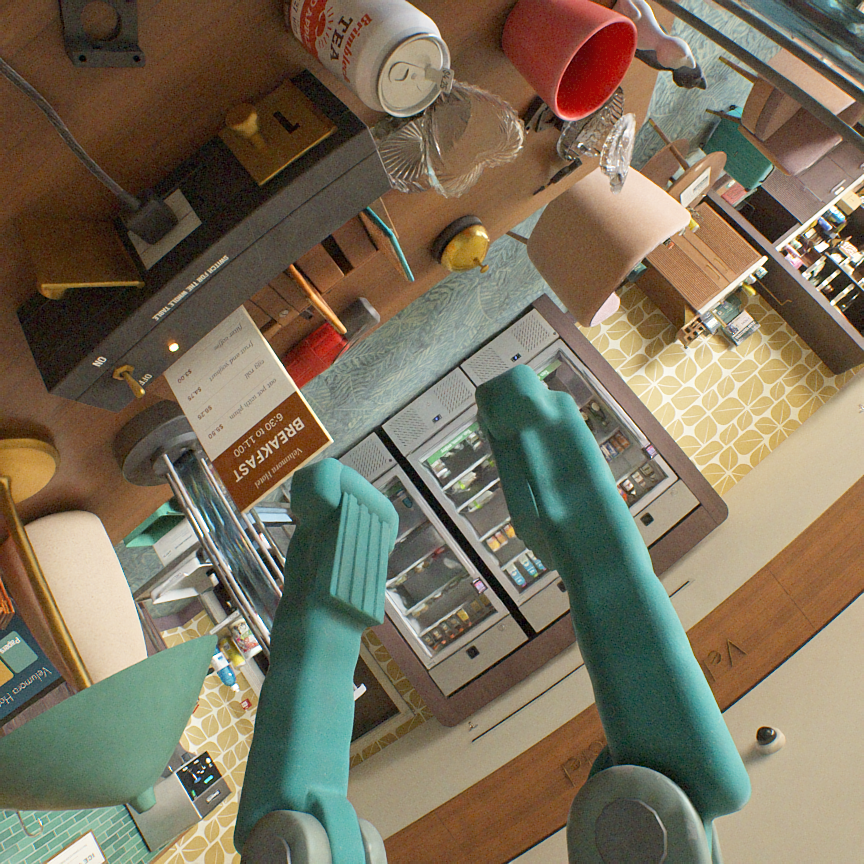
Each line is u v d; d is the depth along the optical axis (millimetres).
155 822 2963
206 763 3285
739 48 240
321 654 110
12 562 555
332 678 109
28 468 482
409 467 4450
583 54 455
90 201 331
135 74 281
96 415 524
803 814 1431
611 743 67
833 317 3868
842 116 2549
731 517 3537
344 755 102
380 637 3691
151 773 373
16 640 604
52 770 309
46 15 227
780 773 1658
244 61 319
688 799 56
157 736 370
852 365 3994
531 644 3501
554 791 2316
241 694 4690
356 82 277
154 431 566
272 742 96
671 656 69
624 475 3965
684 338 4186
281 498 4081
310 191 349
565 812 2285
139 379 393
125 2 242
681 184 2531
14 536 442
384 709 4758
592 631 78
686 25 2037
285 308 526
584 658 78
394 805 2839
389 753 4079
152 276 337
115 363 360
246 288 392
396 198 557
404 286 738
